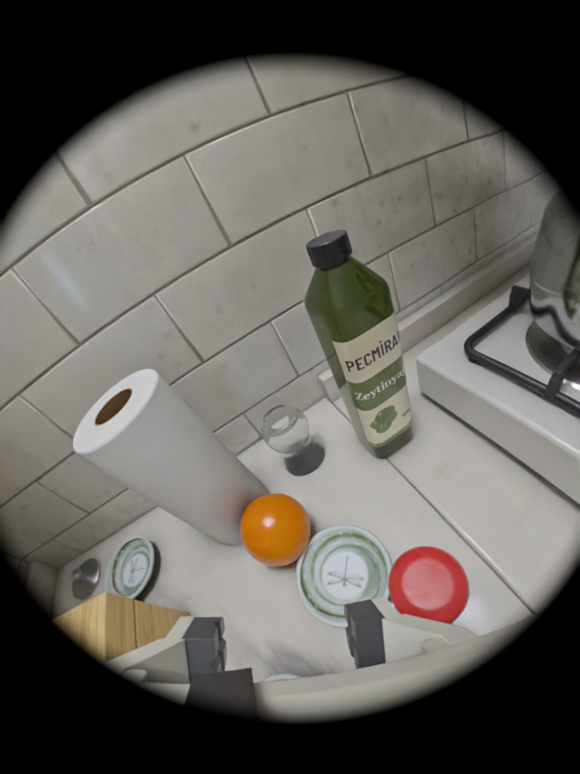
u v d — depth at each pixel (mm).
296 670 203
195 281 286
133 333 284
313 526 303
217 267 288
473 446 291
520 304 299
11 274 204
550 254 179
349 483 325
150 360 307
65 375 271
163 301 282
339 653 203
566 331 191
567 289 172
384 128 273
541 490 227
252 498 305
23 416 268
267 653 222
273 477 376
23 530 335
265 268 310
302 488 346
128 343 287
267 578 278
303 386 423
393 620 66
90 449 181
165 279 272
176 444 219
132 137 195
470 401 273
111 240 232
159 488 220
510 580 190
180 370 329
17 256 200
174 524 380
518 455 242
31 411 271
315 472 355
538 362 245
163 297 280
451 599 161
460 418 323
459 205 371
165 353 311
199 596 287
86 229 217
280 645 224
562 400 197
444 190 348
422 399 368
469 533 232
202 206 251
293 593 257
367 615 72
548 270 186
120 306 265
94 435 193
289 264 319
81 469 333
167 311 291
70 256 222
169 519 390
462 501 256
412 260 388
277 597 259
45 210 194
